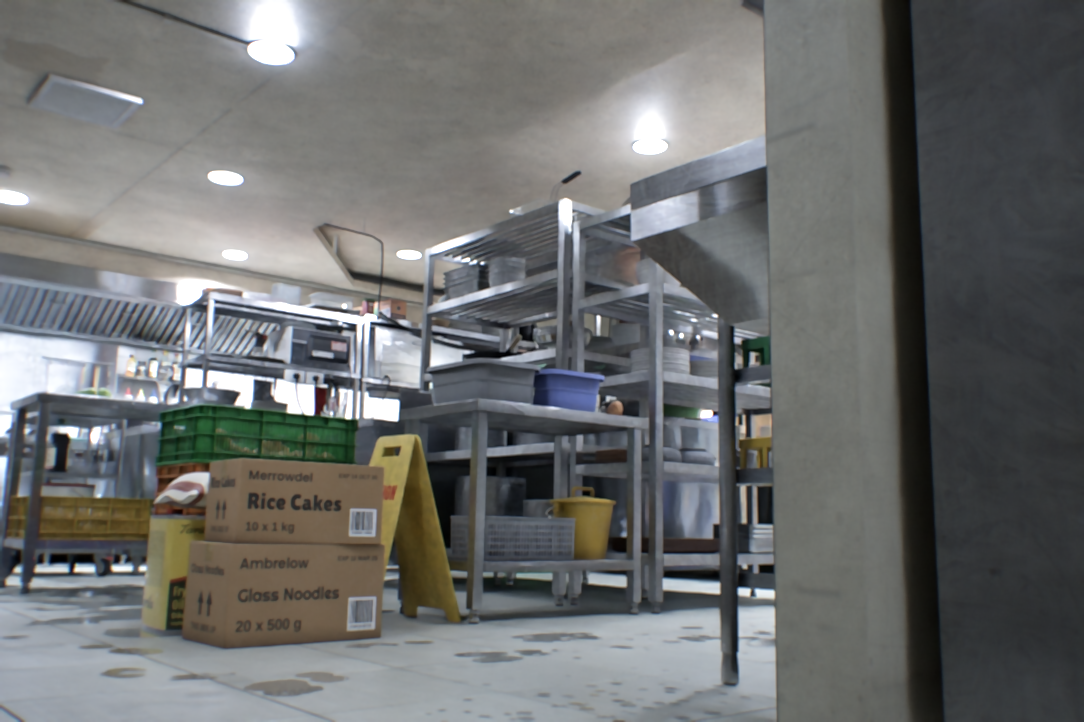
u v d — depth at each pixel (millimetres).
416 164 5321
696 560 3884
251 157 5266
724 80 4589
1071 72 1007
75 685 1878
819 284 1148
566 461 4100
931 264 1101
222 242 6882
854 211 1125
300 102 4565
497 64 4152
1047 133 1018
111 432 6038
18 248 6625
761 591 5244
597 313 4371
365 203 5985
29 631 2753
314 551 2646
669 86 4662
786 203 1199
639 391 4405
